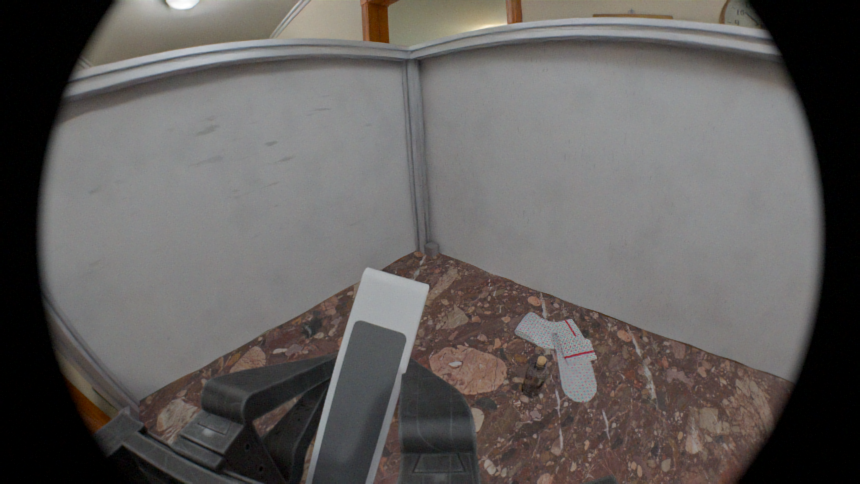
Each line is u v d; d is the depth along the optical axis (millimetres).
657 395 354
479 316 650
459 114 690
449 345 571
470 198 778
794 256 219
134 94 253
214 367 471
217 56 326
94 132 214
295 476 68
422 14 2641
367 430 86
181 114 340
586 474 267
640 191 448
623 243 512
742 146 260
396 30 3215
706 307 390
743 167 270
